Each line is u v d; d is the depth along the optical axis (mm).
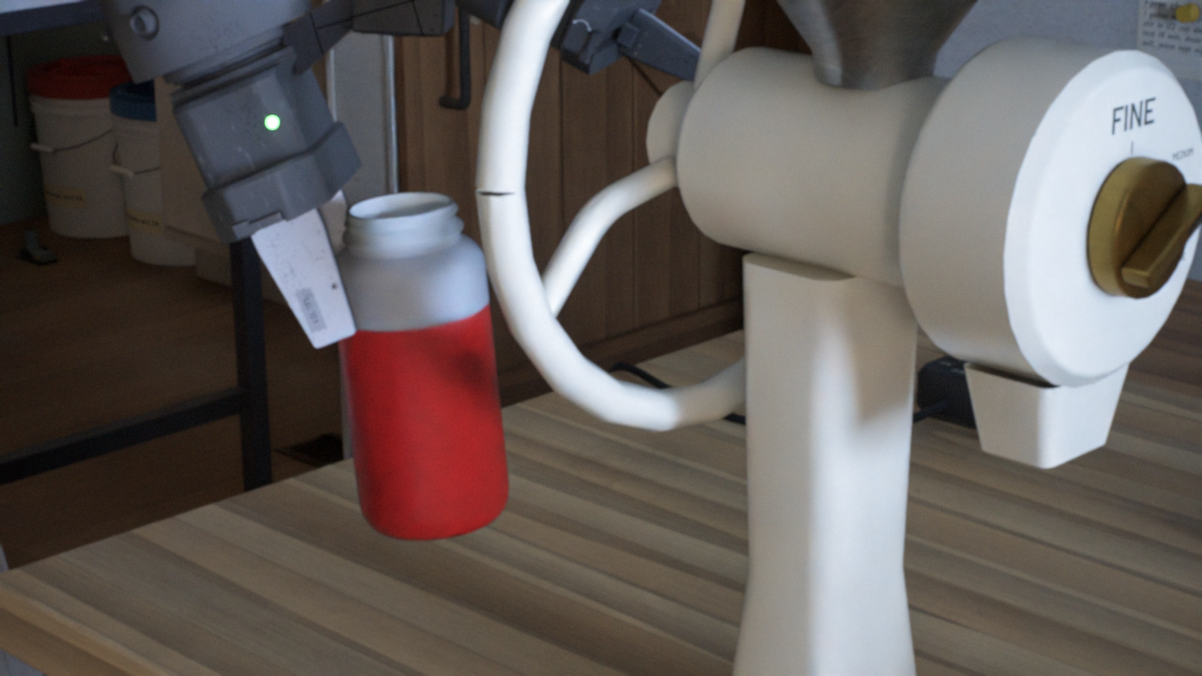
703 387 1078
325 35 1057
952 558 1314
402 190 3357
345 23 1055
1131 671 1176
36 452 3441
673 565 1308
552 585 1284
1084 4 2996
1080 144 868
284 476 3945
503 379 3541
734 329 3901
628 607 1255
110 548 1339
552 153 3535
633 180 1015
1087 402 929
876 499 1024
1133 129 891
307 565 1313
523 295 975
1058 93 866
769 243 990
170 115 4863
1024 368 897
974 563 1307
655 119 1037
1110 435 1500
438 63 3336
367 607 1259
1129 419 1529
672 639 1217
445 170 3389
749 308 1006
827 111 953
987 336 891
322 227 1056
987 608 1250
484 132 953
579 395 1014
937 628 1226
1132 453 1469
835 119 948
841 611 1024
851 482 1008
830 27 935
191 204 4881
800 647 1030
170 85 4839
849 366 989
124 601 1269
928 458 1464
